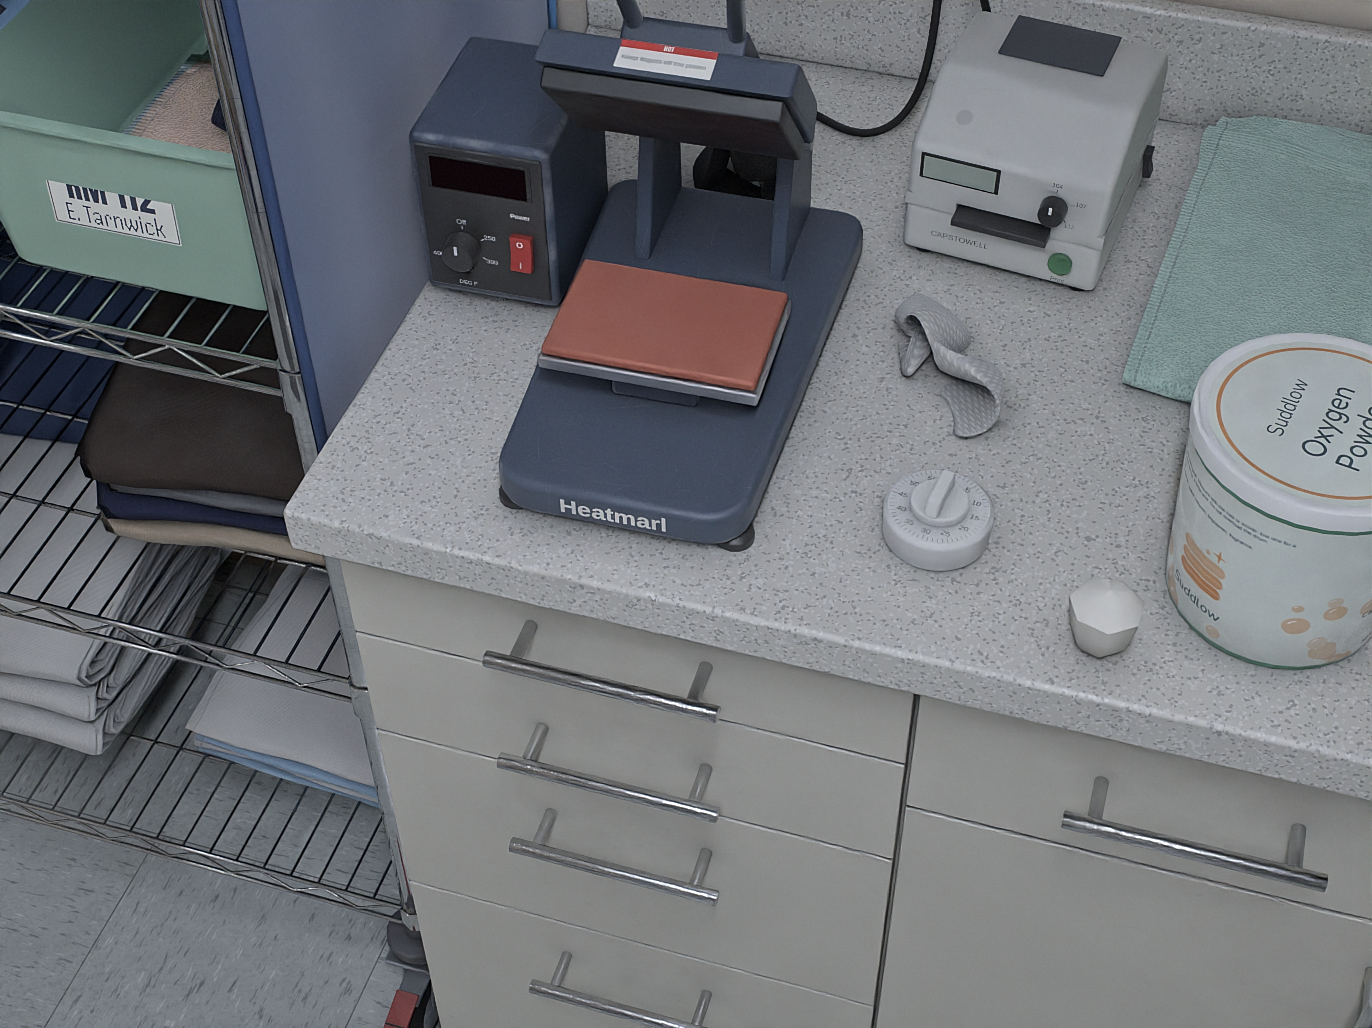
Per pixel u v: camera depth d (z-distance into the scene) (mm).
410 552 1229
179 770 2193
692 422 1238
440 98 1307
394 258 1382
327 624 2008
